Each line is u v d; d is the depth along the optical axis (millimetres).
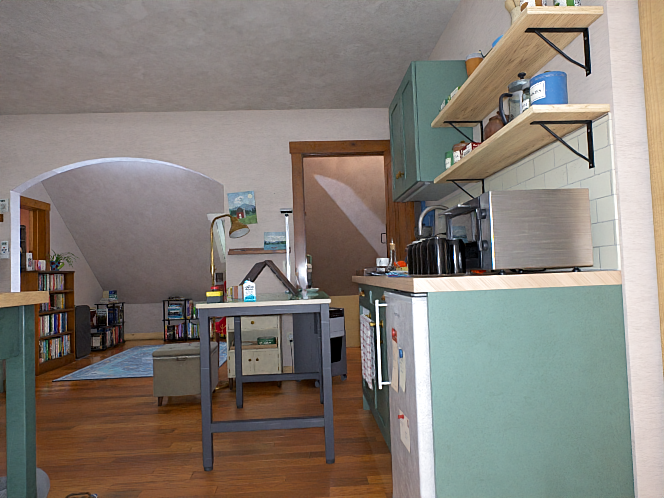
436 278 1314
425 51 3203
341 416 2951
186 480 2096
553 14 1373
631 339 1327
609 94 1372
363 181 5651
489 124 1806
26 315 1476
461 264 1439
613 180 1356
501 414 1307
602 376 1328
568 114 1380
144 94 3763
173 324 7188
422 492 1311
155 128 4159
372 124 4271
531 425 1310
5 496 1672
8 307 1411
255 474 2133
